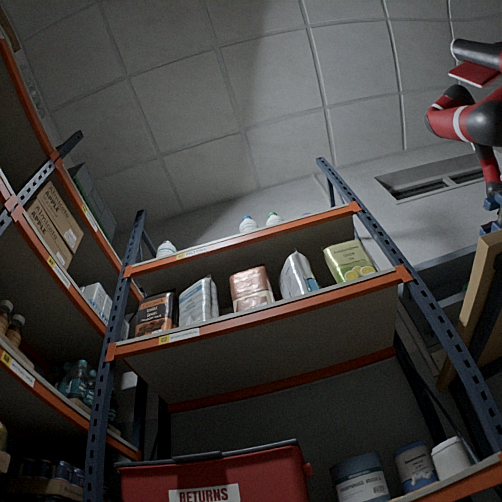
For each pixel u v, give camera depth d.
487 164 1.114
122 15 1.617
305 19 1.782
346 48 1.915
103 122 2.037
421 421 0.977
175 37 1.772
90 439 0.752
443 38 1.840
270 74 1.994
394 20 1.779
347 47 1.910
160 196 2.435
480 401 0.572
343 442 1.014
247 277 1.187
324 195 2.224
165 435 1.148
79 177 1.443
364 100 2.162
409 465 0.728
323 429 1.074
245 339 1.055
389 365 1.192
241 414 1.203
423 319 1.285
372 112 2.215
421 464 0.712
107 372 0.927
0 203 0.852
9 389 0.780
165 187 2.396
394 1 1.676
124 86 1.915
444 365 0.945
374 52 1.936
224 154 2.302
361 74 2.035
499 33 1.785
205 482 0.663
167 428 1.176
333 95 2.119
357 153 2.408
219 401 1.223
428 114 0.937
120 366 1.383
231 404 1.247
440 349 1.167
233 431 1.154
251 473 0.664
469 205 1.761
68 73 1.783
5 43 0.829
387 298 1.027
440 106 0.932
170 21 1.701
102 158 2.190
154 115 2.066
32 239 0.914
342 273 1.082
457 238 1.592
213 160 2.319
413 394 1.068
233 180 2.433
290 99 2.112
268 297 1.089
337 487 0.744
